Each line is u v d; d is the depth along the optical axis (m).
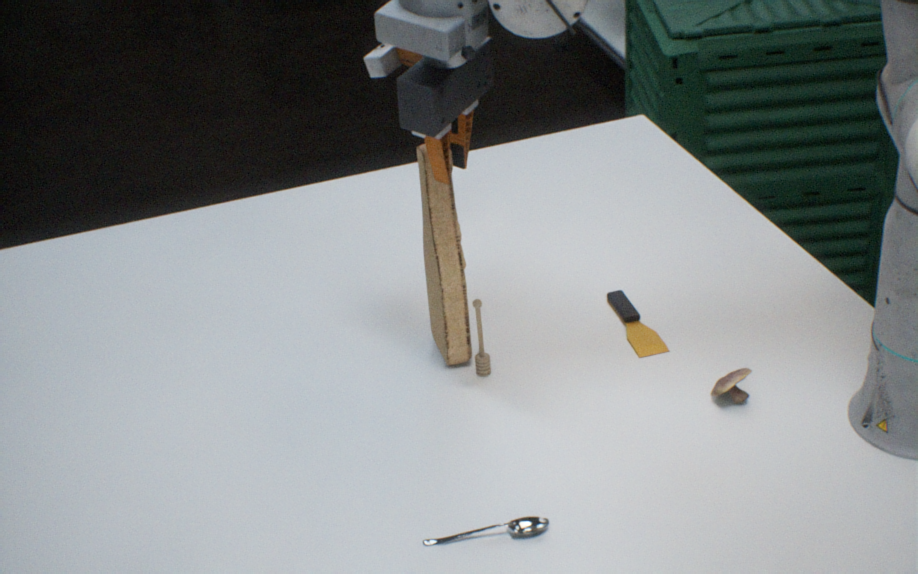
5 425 1.656
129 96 5.031
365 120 4.658
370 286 1.883
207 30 5.620
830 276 1.810
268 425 1.613
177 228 2.086
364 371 1.698
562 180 2.127
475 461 1.521
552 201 2.066
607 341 1.715
